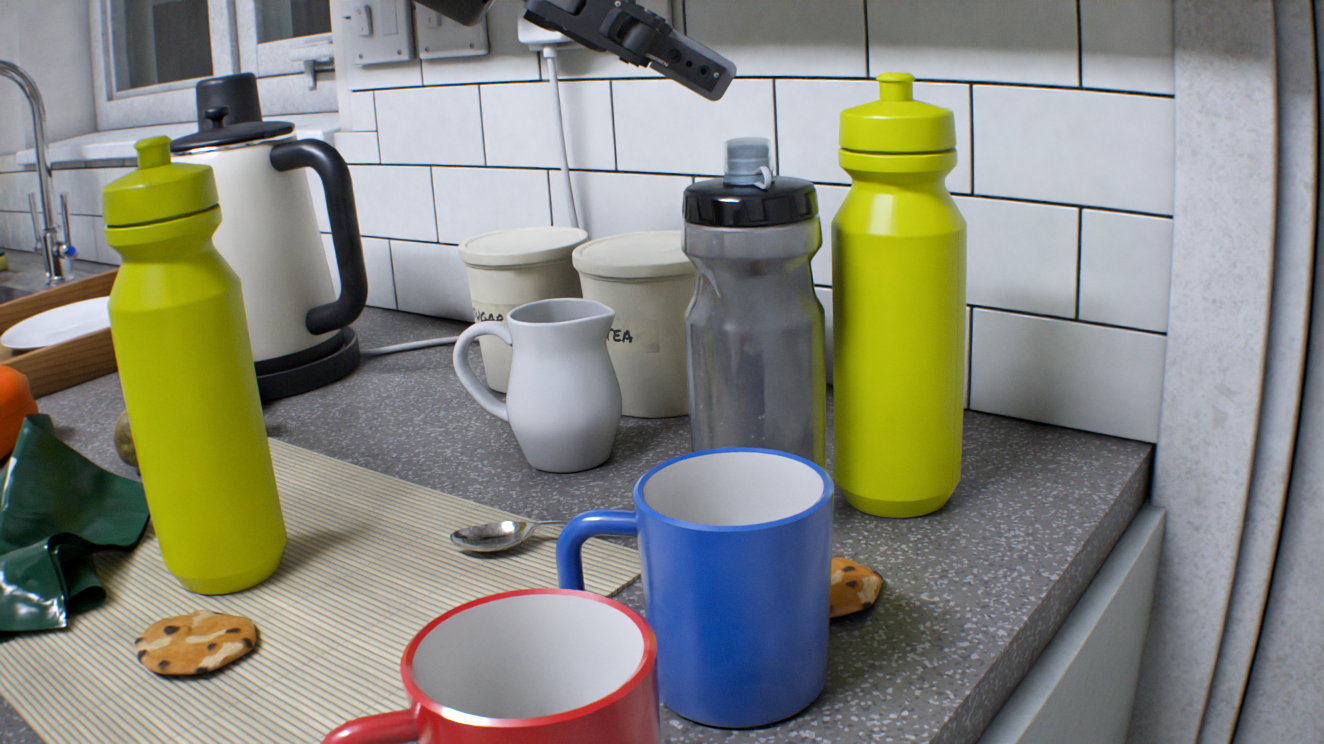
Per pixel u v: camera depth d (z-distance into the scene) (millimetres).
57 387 951
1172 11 585
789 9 753
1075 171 664
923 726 437
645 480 458
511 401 702
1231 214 601
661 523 423
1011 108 678
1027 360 726
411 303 1109
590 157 907
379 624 536
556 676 384
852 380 600
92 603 556
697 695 443
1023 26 654
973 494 642
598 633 372
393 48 1000
